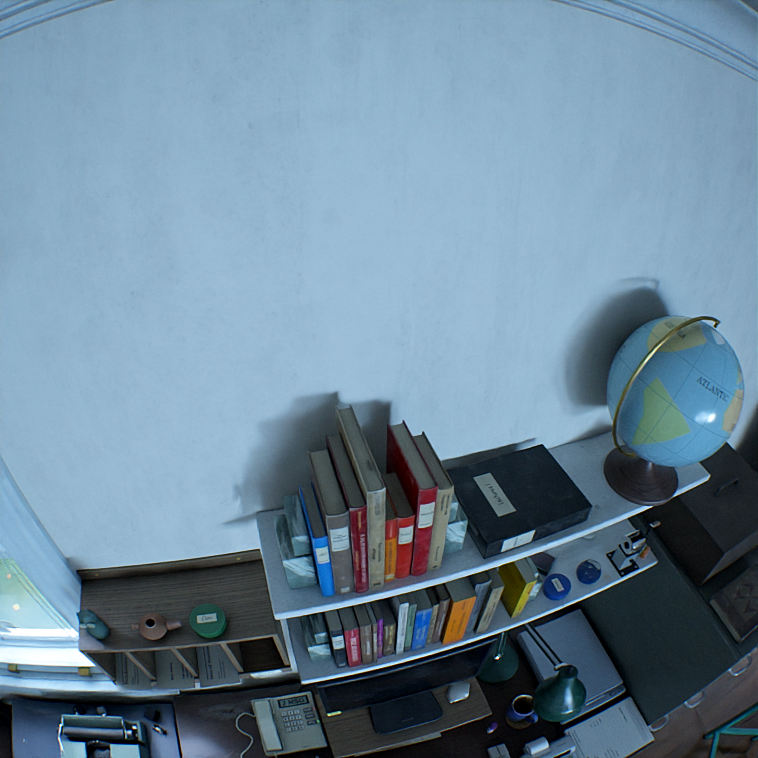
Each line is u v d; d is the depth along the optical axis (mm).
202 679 900
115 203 554
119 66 452
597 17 555
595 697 1258
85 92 455
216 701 1330
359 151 614
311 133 582
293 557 743
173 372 718
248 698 1355
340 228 670
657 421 761
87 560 889
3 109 418
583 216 762
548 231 761
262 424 819
